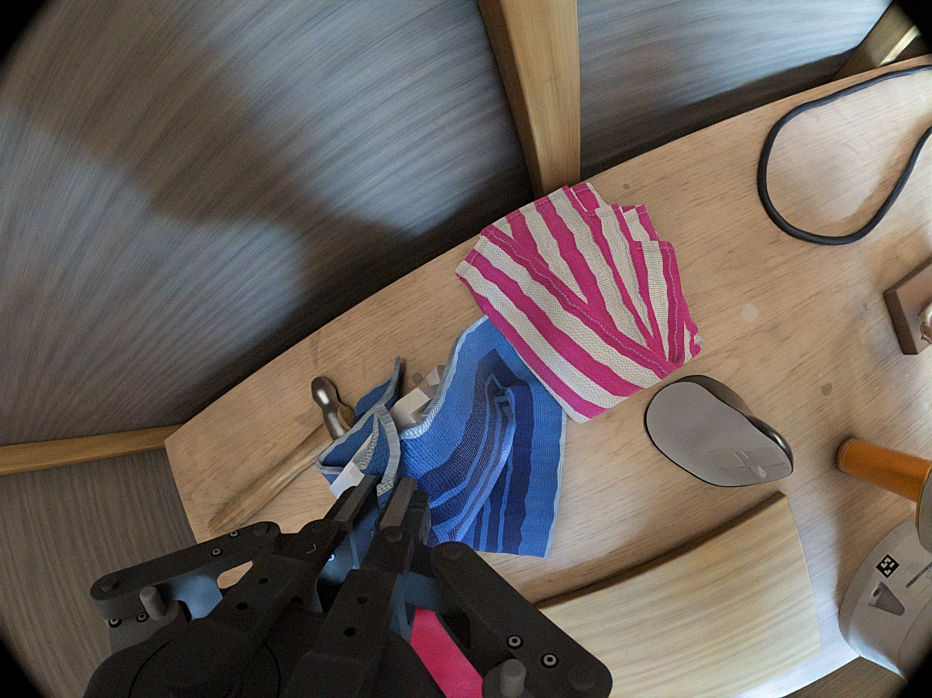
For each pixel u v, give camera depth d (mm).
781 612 176
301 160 167
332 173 189
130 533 351
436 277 285
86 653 196
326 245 259
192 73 89
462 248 279
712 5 130
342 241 264
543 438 252
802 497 190
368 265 322
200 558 69
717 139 217
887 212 165
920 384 154
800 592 172
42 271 112
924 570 104
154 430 445
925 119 134
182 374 336
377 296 301
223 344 326
